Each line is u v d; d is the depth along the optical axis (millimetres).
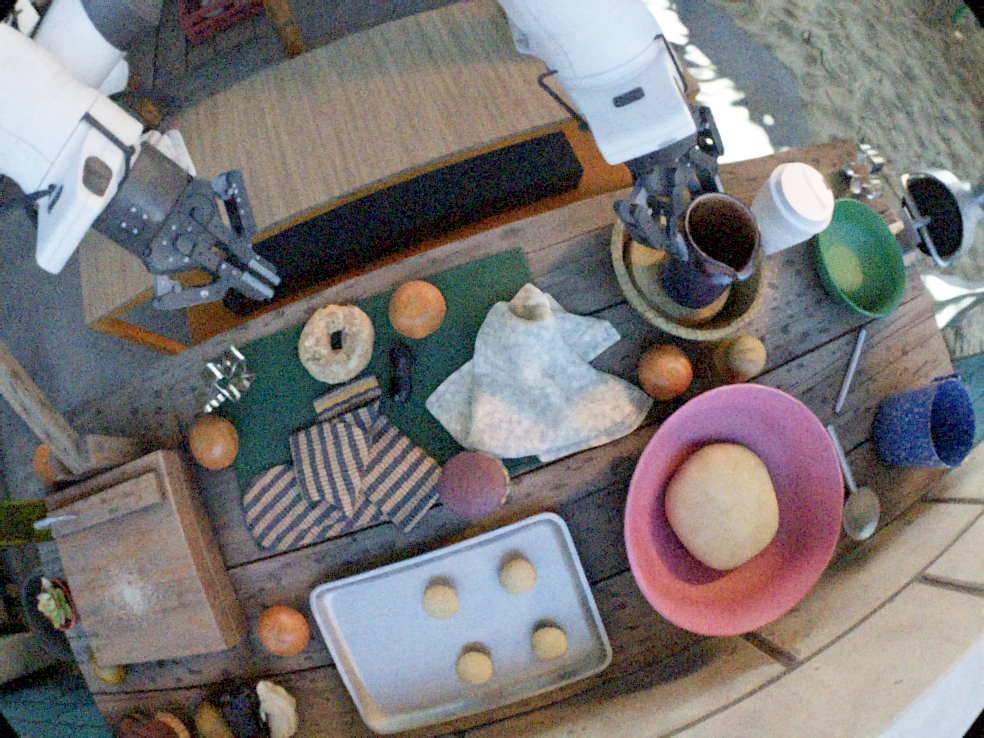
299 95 873
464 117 860
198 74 1605
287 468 580
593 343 607
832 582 569
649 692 531
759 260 554
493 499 461
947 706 253
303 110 867
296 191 838
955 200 401
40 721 718
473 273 623
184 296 352
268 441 591
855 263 628
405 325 566
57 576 555
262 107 871
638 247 592
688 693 490
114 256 824
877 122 1587
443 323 613
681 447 574
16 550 1275
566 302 620
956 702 252
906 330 617
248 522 570
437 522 580
